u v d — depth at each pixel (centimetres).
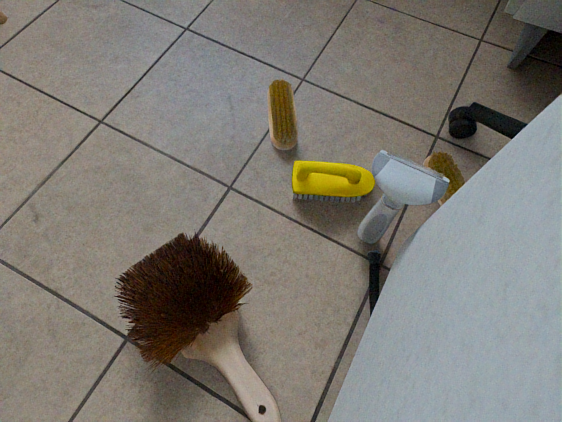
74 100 77.3
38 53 82.4
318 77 81.1
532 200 21.5
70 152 72.3
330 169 63.0
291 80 80.7
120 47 83.7
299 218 67.1
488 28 87.9
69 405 54.6
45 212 66.9
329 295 61.5
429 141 74.6
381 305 46.7
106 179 69.8
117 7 88.9
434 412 20.5
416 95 79.4
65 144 72.9
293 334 58.9
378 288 60.6
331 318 60.0
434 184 46.3
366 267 63.6
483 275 22.7
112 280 62.0
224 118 76.1
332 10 89.8
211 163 71.6
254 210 67.7
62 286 61.5
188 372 56.5
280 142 71.1
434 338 25.3
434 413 20.4
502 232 23.1
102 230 65.6
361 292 61.8
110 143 73.1
